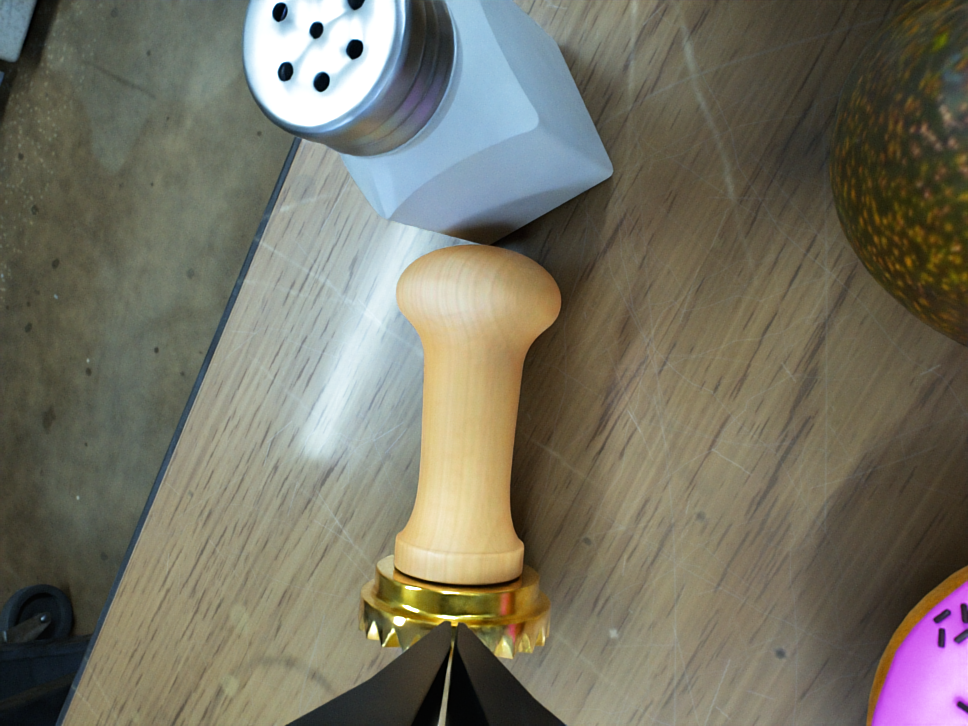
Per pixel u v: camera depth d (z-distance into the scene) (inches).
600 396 9.17
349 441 10.63
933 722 6.62
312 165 10.79
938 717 6.61
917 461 7.83
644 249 8.92
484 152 7.09
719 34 8.54
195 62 50.22
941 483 7.75
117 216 53.35
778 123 8.31
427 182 7.22
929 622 6.84
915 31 5.47
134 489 53.17
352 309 10.57
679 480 8.81
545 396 9.45
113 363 53.77
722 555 8.63
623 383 9.05
